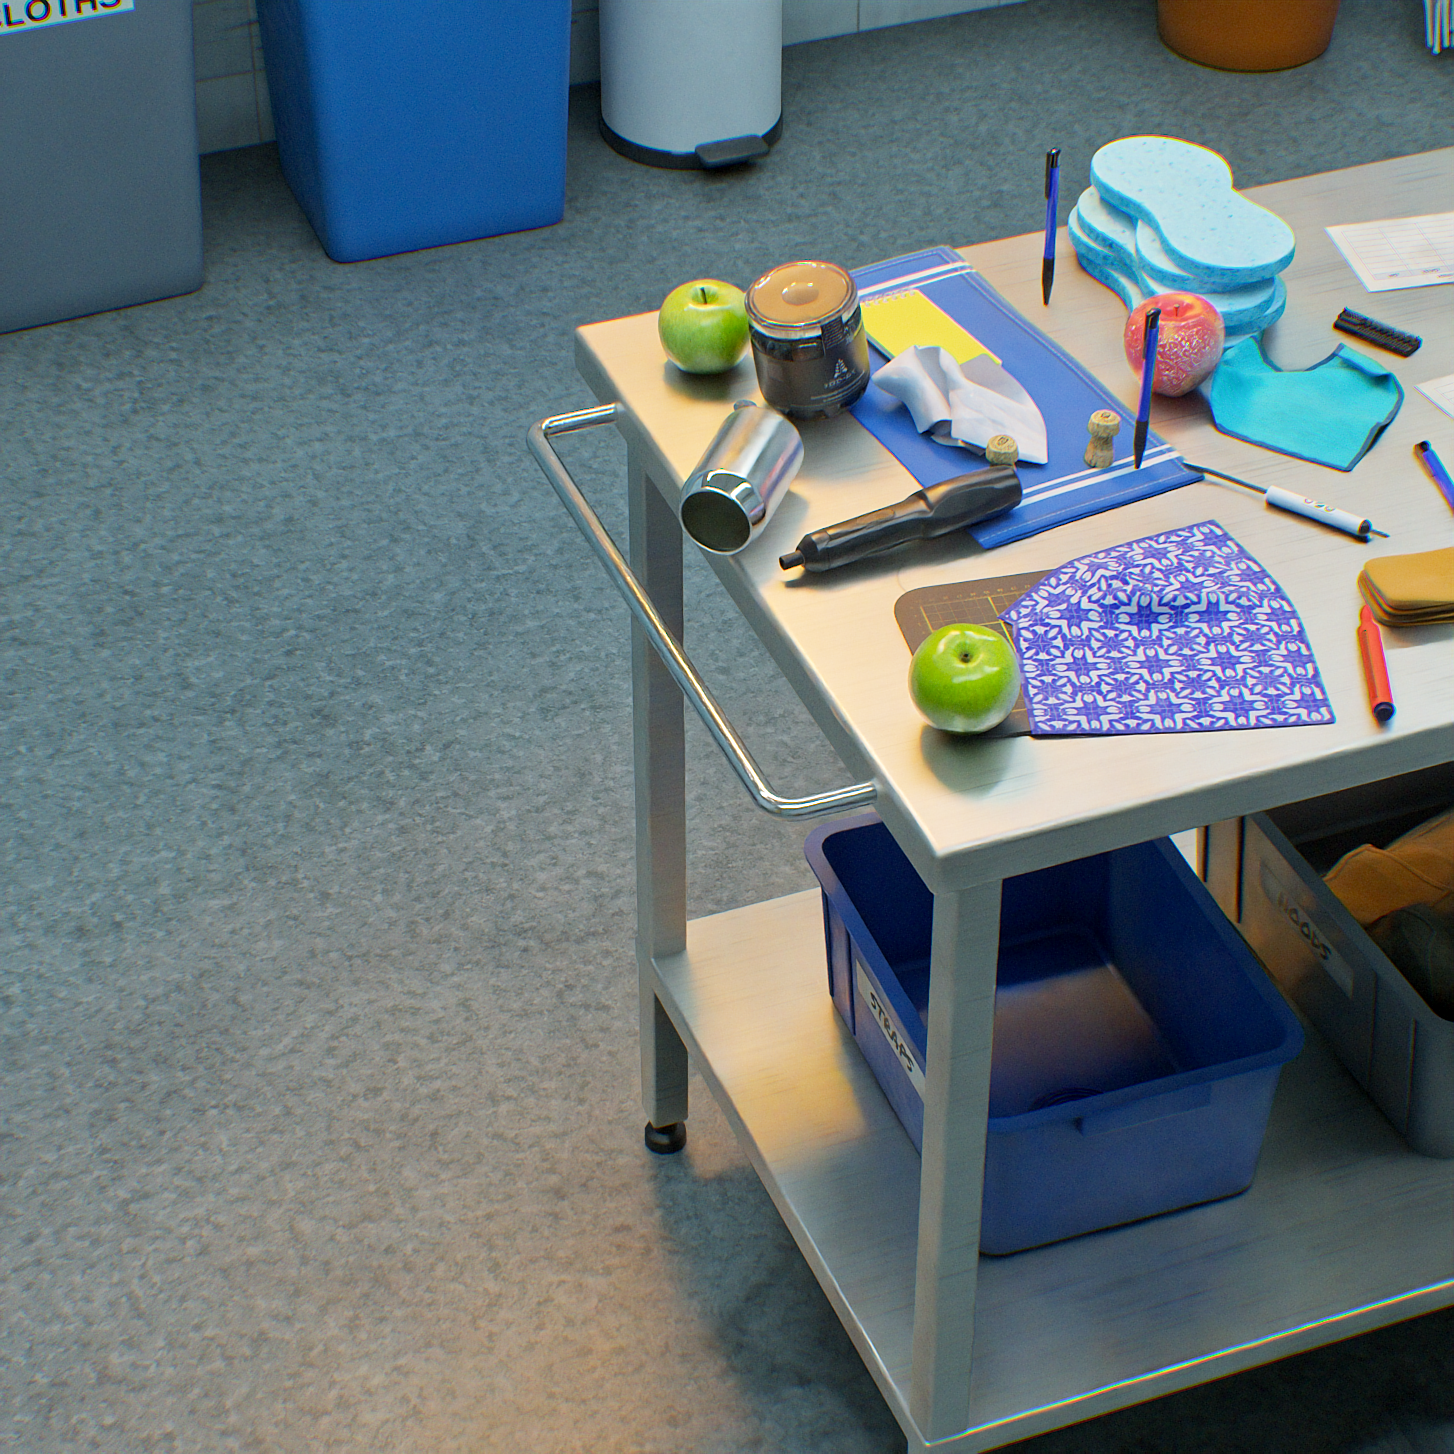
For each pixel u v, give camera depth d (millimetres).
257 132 4832
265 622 3986
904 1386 2780
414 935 3572
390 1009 3487
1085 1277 2870
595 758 3794
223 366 4404
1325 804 3283
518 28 4461
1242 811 2394
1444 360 2776
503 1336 3153
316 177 4536
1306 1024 3103
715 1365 3126
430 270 4583
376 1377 3116
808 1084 3045
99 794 3748
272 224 4675
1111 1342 2815
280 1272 3213
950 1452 2748
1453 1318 3168
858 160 4806
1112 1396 2784
